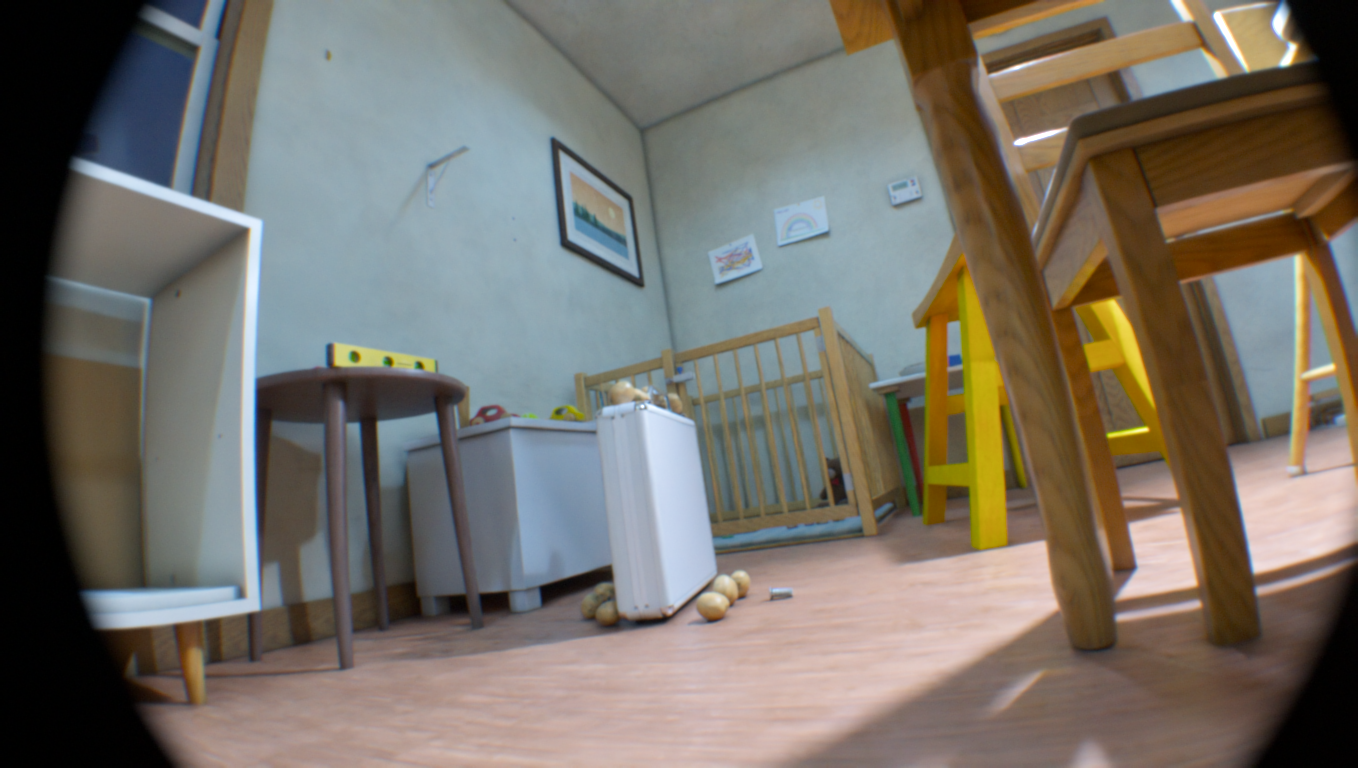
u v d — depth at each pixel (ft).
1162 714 1.087
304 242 4.509
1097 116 1.567
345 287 4.802
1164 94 1.506
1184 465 1.425
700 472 4.415
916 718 1.384
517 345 6.749
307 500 4.085
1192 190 1.498
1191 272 2.430
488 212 6.794
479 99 7.070
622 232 9.852
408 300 5.421
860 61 10.082
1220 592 1.348
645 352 9.674
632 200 10.424
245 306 2.692
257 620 3.222
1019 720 1.247
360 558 4.368
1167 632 1.540
